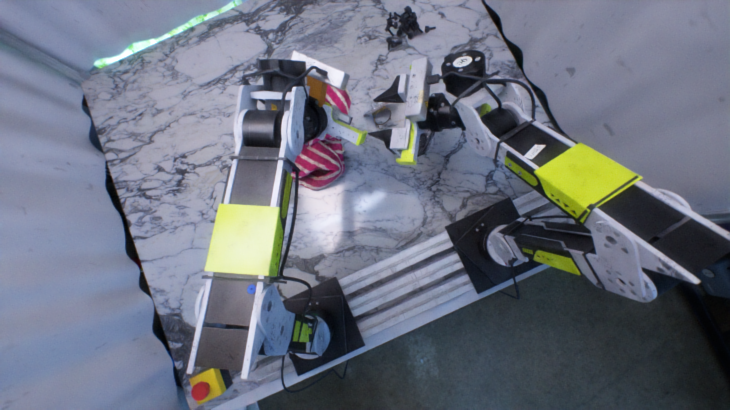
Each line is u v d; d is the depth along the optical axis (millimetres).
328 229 782
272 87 377
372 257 767
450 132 796
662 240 264
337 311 696
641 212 283
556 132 364
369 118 813
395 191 784
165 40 878
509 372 1514
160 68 868
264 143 337
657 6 474
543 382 1499
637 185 297
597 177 313
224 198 315
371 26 846
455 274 750
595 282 367
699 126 497
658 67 506
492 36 822
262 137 333
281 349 359
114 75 874
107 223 770
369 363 1557
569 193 314
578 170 325
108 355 641
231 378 750
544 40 704
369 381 1547
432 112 466
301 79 356
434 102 458
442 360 1539
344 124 494
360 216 782
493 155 414
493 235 582
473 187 774
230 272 290
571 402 1481
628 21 525
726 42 416
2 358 470
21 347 495
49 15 716
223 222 305
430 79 416
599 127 680
